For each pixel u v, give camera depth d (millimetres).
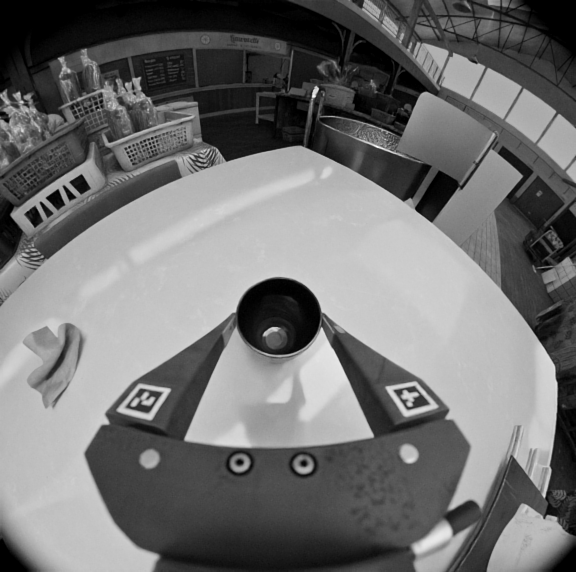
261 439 190
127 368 203
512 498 106
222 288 282
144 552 82
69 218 306
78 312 223
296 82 2382
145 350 220
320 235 365
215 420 194
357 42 3110
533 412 208
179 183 424
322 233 368
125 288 259
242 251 322
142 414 53
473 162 603
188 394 74
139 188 424
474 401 227
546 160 4800
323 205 421
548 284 2159
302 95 1955
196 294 272
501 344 292
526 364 272
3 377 120
